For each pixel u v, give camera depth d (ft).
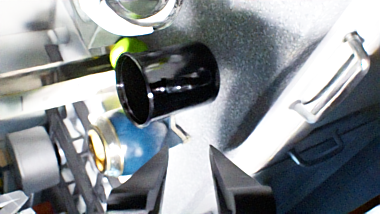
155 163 0.772
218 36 1.526
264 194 0.629
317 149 2.860
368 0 1.364
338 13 1.192
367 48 1.716
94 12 1.156
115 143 1.643
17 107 1.896
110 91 2.180
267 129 1.943
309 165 2.457
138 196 0.628
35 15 3.170
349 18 1.420
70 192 4.005
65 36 2.913
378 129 3.617
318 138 2.636
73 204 3.593
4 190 4.734
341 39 1.501
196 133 1.823
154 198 0.692
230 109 1.571
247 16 1.370
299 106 1.766
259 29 1.337
